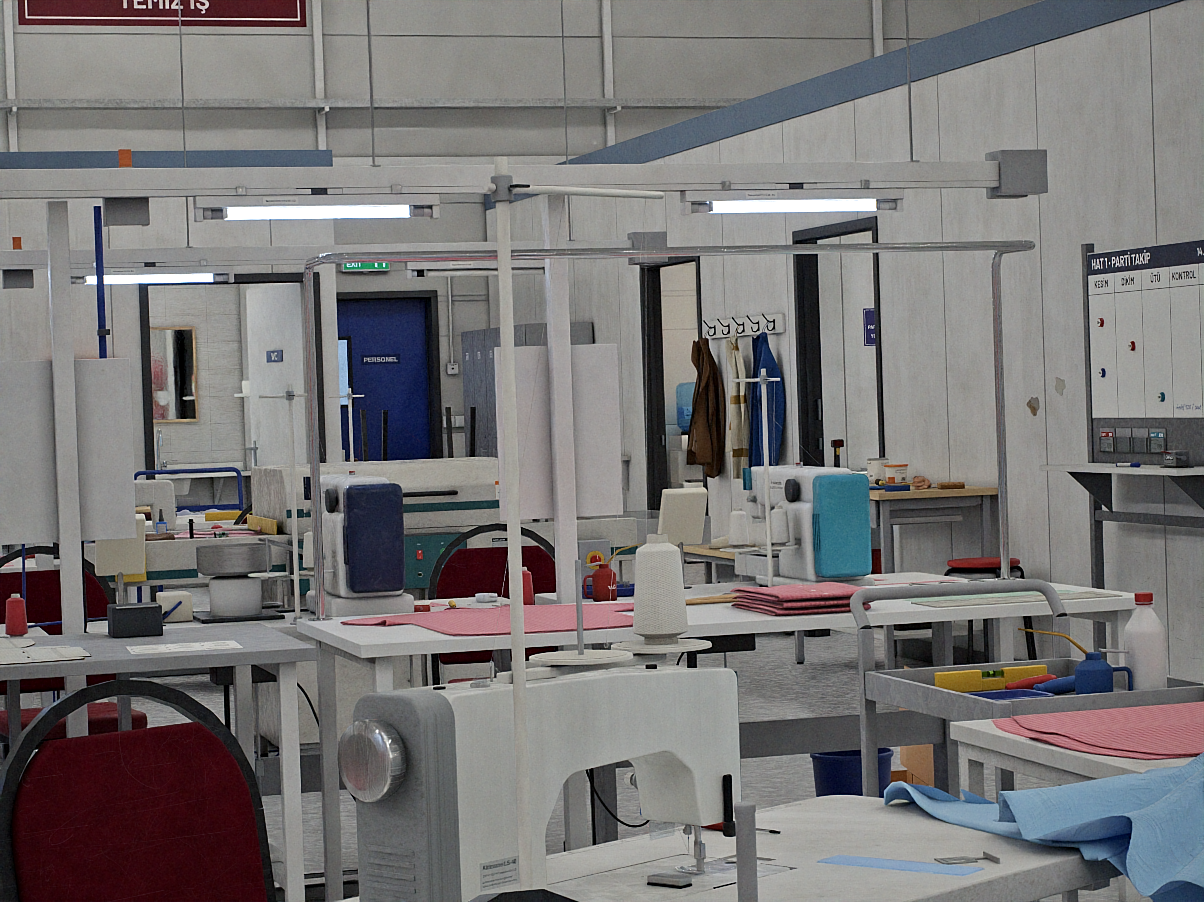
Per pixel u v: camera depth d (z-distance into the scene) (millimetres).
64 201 6659
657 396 16575
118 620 6392
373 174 6812
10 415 6675
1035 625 11492
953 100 12081
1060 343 11162
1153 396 10173
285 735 5999
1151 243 10386
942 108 12198
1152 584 10486
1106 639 10873
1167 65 10212
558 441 7042
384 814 2794
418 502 9407
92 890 3706
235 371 19633
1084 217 10911
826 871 3118
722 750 3115
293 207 6786
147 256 9953
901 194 7241
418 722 2753
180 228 16414
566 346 7046
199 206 6684
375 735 2750
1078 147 10937
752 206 7127
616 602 6957
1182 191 10140
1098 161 10776
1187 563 10216
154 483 10284
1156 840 3131
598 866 3202
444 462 9515
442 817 2769
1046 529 11355
